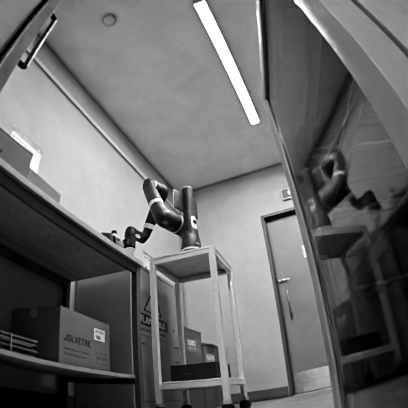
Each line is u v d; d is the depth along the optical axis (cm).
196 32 252.2
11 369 132.2
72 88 266.6
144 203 345.5
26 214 130.7
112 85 288.9
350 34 25.3
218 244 384.3
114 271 187.3
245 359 304.5
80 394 164.5
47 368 113.4
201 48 266.3
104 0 215.6
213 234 393.7
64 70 259.2
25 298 162.0
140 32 246.2
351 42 25.7
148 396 165.8
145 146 362.9
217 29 246.0
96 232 151.3
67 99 255.9
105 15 225.8
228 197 412.2
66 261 172.4
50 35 232.4
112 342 176.2
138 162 358.9
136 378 145.4
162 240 360.6
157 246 344.9
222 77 294.8
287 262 349.4
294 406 138.1
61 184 224.9
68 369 109.8
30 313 130.1
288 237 363.6
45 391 146.7
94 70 271.7
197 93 308.5
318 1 30.2
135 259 178.0
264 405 191.9
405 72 21.6
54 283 189.4
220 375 166.8
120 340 175.1
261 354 301.4
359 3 29.6
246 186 410.2
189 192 246.2
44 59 232.7
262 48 72.6
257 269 350.7
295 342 301.9
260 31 69.7
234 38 259.8
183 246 220.7
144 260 309.7
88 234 148.0
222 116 336.4
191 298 362.0
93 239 150.6
